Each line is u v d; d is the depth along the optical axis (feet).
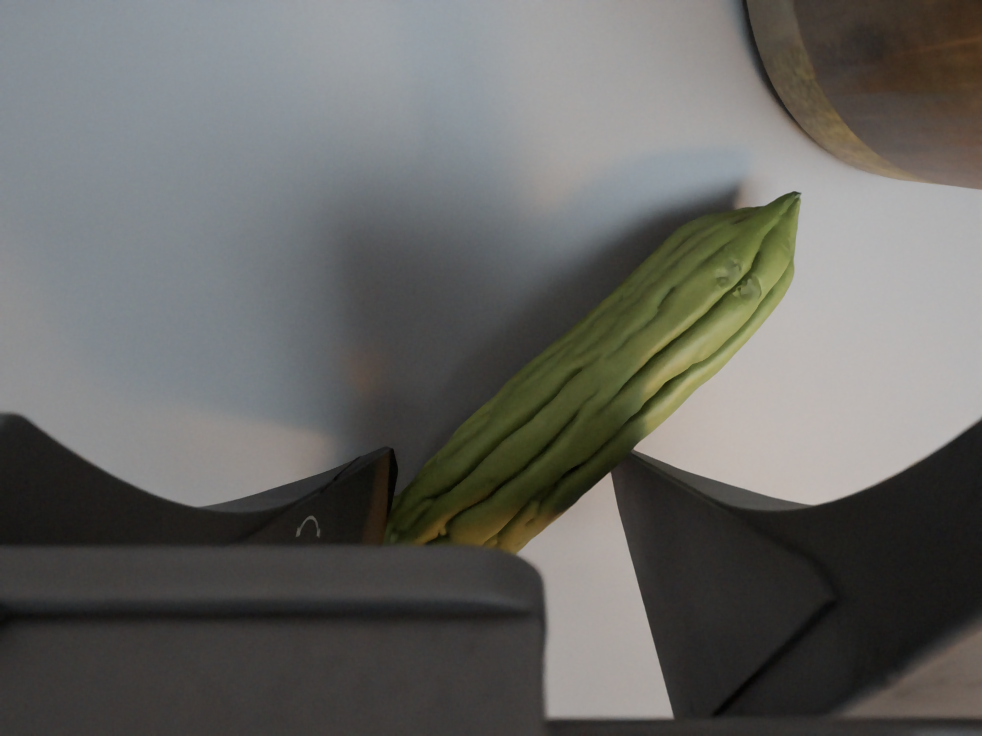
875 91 0.292
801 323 0.485
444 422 0.512
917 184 0.433
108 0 0.349
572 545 0.596
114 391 0.478
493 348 0.479
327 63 0.372
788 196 0.382
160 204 0.408
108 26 0.355
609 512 0.577
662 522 0.353
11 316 0.441
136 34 0.358
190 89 0.374
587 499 0.567
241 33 0.361
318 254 0.432
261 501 0.279
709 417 0.527
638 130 0.403
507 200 0.421
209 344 0.462
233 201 0.410
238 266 0.433
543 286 0.455
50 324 0.446
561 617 0.650
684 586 0.318
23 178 0.394
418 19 0.363
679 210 0.432
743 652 0.247
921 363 0.512
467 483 0.412
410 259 0.438
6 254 0.418
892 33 0.256
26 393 0.474
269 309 0.451
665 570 0.351
